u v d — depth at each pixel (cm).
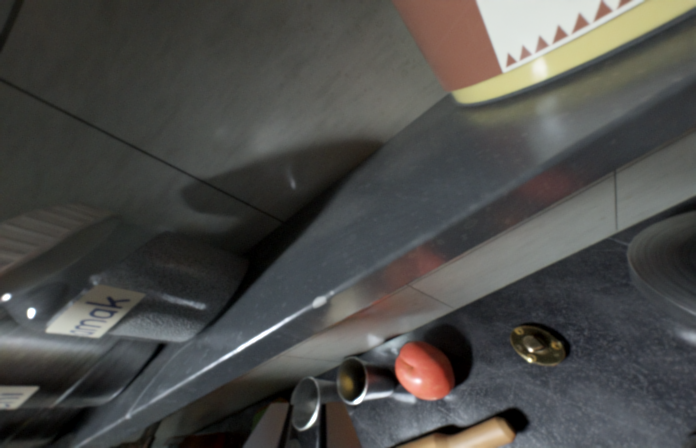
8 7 8.7
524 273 33.1
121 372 12.8
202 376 8.5
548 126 5.6
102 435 10.8
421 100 14.0
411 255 6.0
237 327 9.1
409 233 6.2
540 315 28.7
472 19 6.2
